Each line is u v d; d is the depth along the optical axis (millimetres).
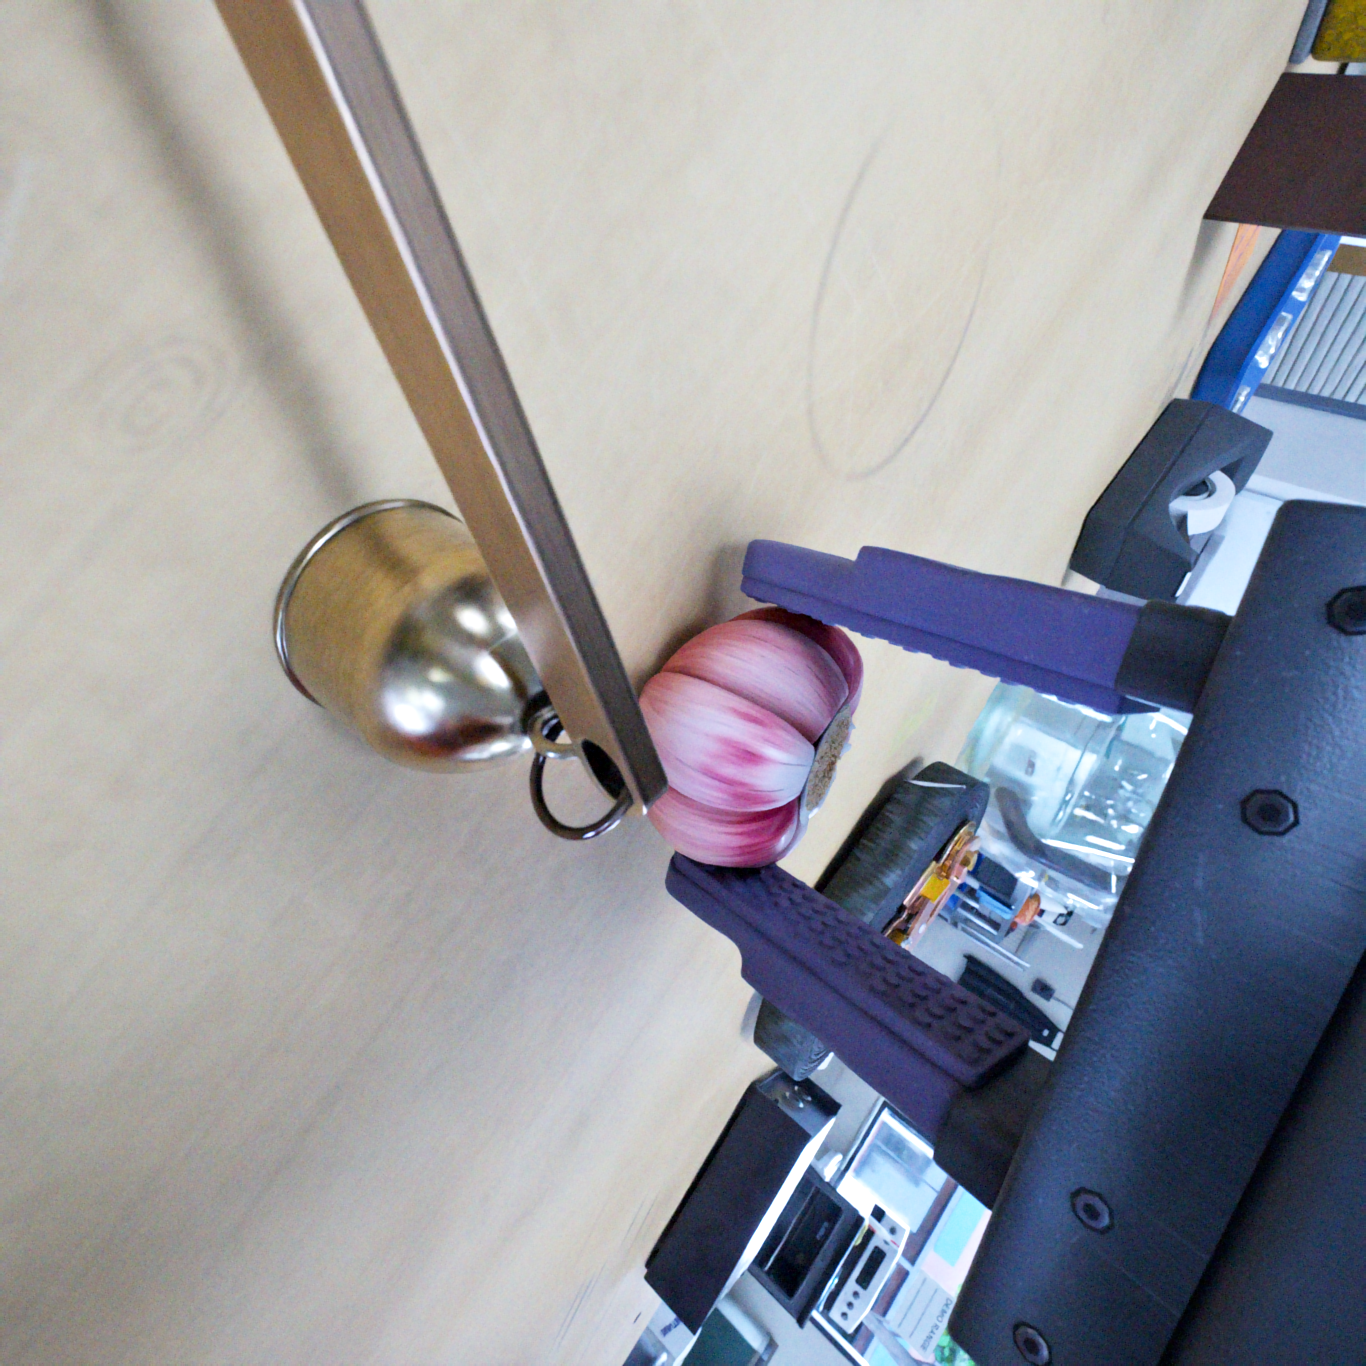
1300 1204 72
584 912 180
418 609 77
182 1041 103
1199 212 340
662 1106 317
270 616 86
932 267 169
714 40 97
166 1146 110
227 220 66
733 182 111
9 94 53
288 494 81
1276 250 553
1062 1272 88
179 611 78
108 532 70
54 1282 105
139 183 61
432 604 77
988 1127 104
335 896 113
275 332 73
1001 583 107
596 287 100
